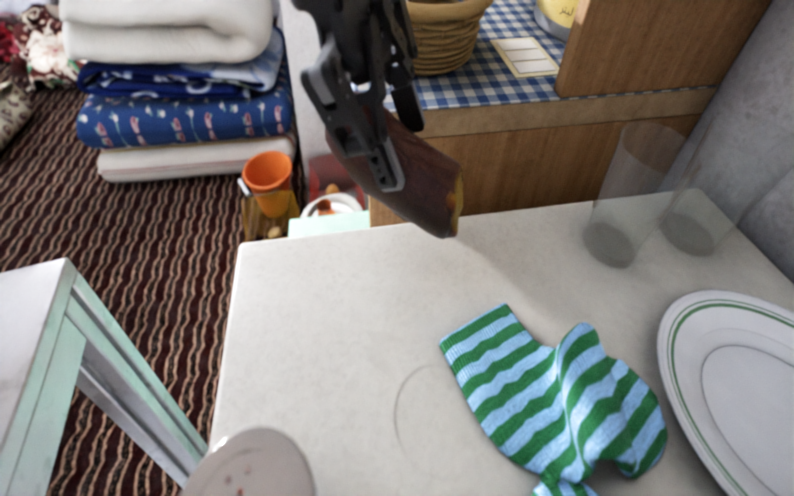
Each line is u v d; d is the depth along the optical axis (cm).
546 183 50.6
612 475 27.4
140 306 132.6
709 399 30.5
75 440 106.8
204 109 154.0
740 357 32.8
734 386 31.2
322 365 31.6
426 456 27.7
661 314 35.7
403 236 40.6
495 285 37.1
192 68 149.8
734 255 40.5
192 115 153.2
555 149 47.3
